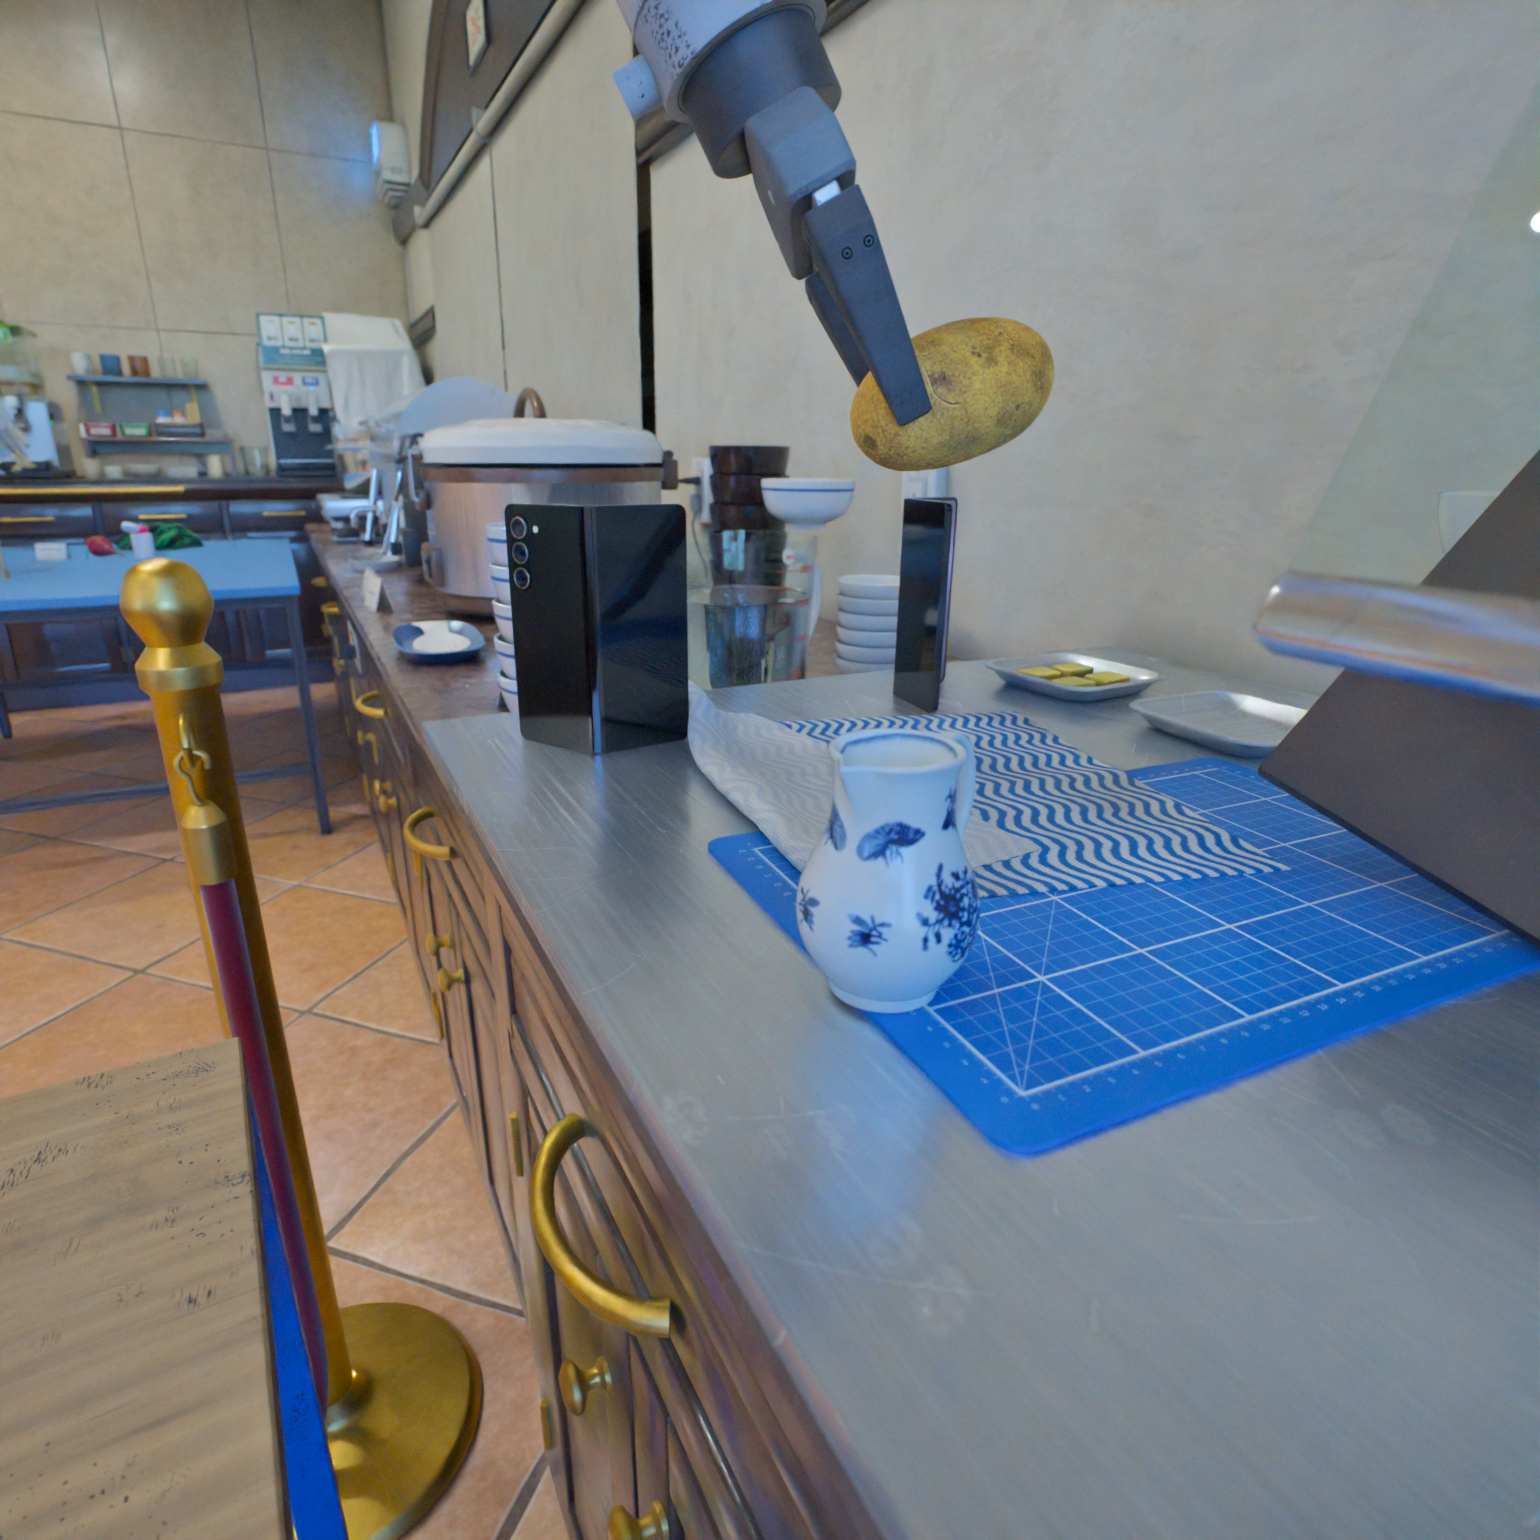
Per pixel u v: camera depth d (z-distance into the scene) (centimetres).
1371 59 66.9
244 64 406.4
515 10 235.5
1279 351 76.0
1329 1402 18.8
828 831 31.1
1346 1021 31.3
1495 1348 20.0
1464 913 39.0
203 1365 32.0
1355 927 37.8
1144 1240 22.7
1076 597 99.8
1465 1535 16.5
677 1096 27.8
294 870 241.4
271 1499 27.9
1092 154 89.4
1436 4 62.9
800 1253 22.3
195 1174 40.5
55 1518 27.3
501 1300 118.9
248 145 415.5
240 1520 27.3
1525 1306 21.0
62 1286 35.0
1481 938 37.0
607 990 33.3
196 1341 32.9
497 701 95.4
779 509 109.5
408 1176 139.3
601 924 37.9
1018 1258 22.2
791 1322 20.4
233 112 409.6
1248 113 75.4
